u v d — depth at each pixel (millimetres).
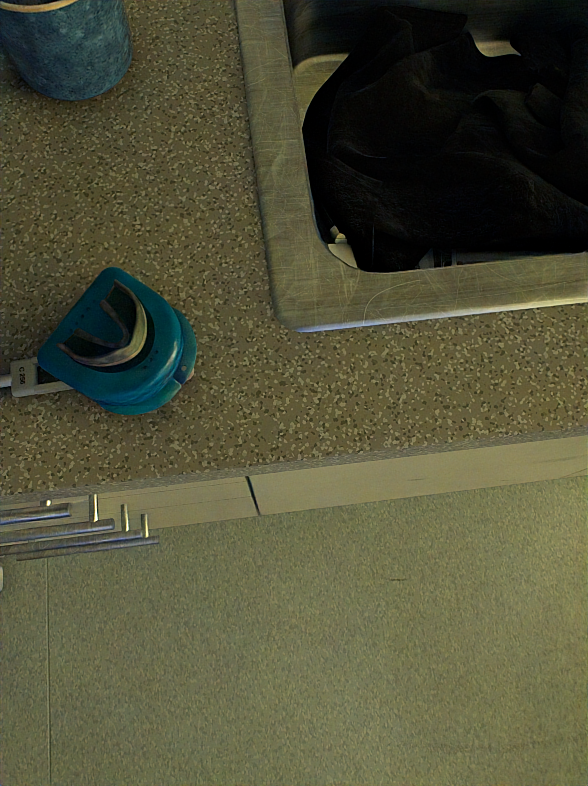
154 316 403
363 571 1273
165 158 489
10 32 430
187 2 532
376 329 453
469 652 1235
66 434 426
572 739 1196
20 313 450
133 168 485
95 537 786
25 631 1227
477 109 646
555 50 707
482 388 442
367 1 671
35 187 479
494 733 1196
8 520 515
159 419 430
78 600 1245
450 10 693
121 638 1227
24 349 442
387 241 618
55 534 650
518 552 1291
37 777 1157
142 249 466
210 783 1161
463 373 445
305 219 474
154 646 1225
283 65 513
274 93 505
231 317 453
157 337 399
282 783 1164
